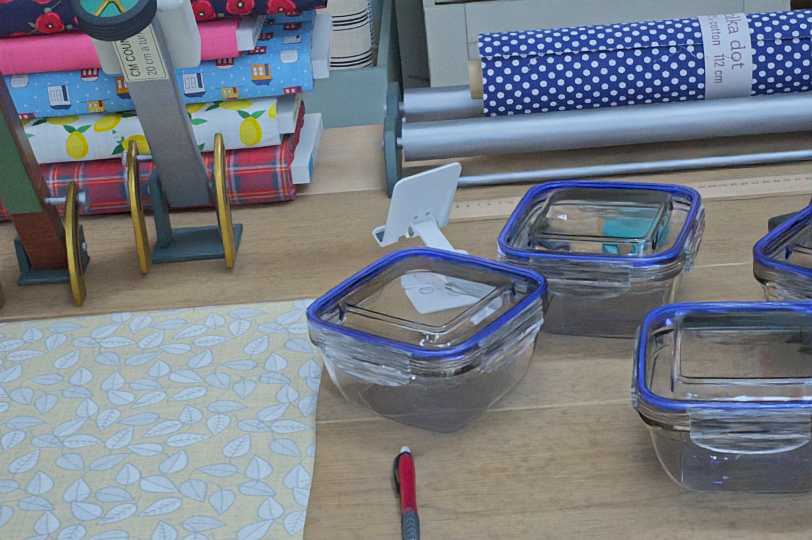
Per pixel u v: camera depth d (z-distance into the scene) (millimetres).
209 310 1517
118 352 1460
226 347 1451
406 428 1306
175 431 1333
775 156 1684
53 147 1696
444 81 2916
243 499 1237
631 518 1172
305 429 1317
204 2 1629
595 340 1403
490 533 1171
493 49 1712
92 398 1392
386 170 1699
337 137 1868
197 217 1706
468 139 1709
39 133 1693
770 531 1143
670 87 1709
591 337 1408
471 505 1204
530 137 1706
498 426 1296
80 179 1706
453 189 1521
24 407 1389
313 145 1755
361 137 1862
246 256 1613
